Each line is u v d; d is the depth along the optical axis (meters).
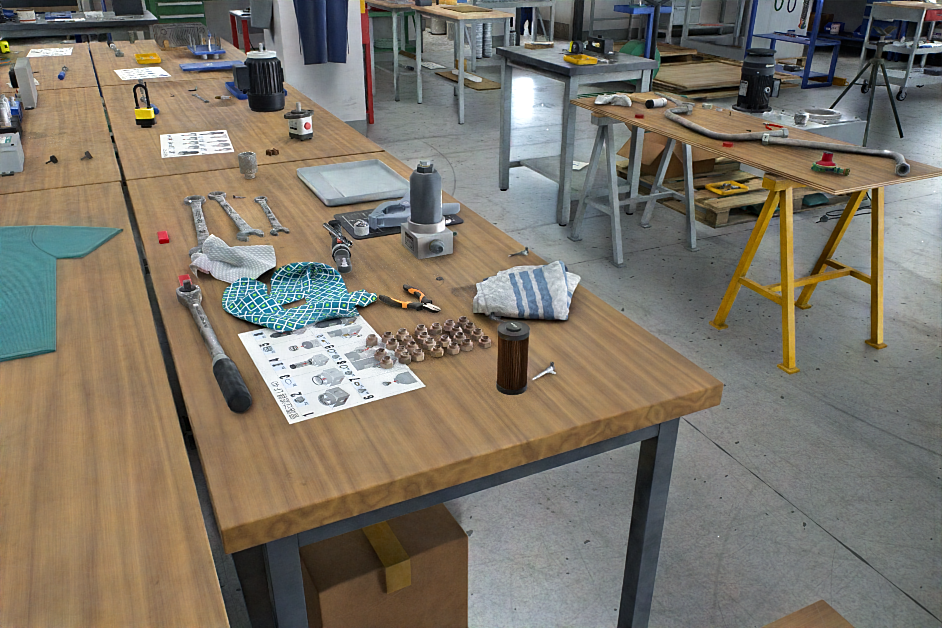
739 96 4.987
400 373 1.196
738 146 2.980
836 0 10.993
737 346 3.034
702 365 2.900
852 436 2.500
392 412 1.101
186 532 0.881
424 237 1.593
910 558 2.016
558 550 2.034
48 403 1.116
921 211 4.502
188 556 0.847
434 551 1.419
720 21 11.822
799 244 4.019
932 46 7.267
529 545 2.050
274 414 1.095
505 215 4.396
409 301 1.427
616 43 9.364
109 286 1.478
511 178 5.043
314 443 1.034
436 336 1.306
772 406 2.654
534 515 2.155
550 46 4.432
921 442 2.473
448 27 11.113
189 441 2.444
